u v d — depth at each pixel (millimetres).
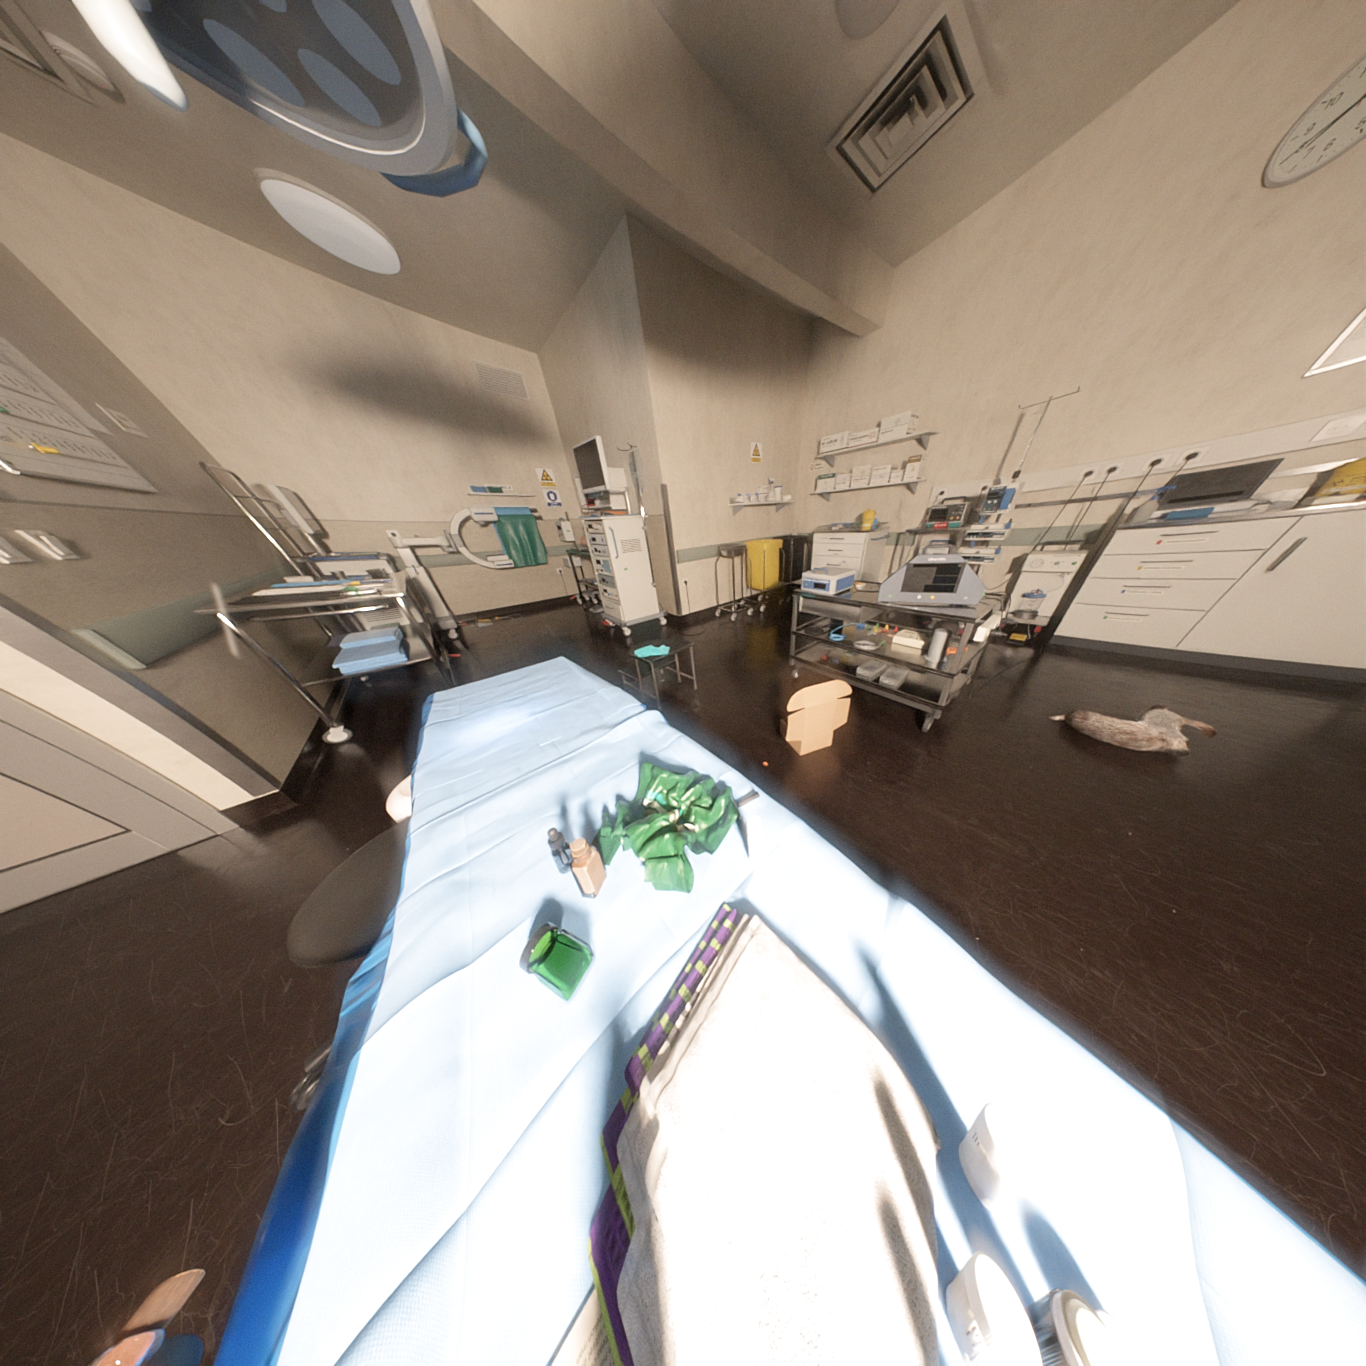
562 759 735
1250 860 1236
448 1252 275
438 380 3692
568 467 4638
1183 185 2308
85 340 2686
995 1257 263
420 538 3485
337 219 2576
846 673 2052
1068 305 2593
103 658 1314
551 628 3955
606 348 3073
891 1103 279
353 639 2284
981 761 1614
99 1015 1088
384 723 2232
